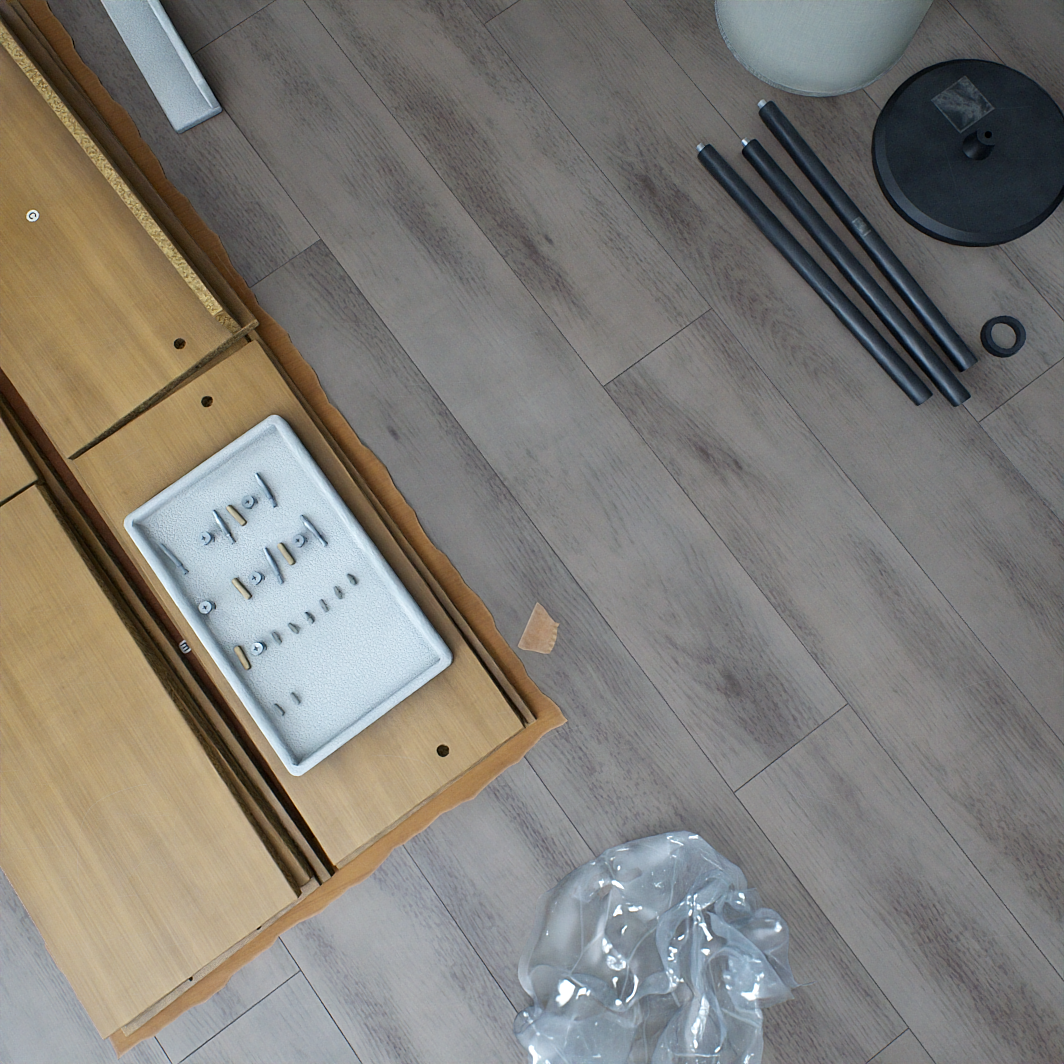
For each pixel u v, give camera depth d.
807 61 0.929
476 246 0.956
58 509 0.894
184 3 1.001
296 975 0.849
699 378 0.933
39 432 0.923
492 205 0.963
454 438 0.926
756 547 0.907
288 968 0.850
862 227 0.933
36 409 0.893
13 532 0.859
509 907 0.857
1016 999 0.842
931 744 0.877
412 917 0.856
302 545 0.850
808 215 0.936
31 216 0.923
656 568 0.904
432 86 0.984
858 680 0.886
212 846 0.815
